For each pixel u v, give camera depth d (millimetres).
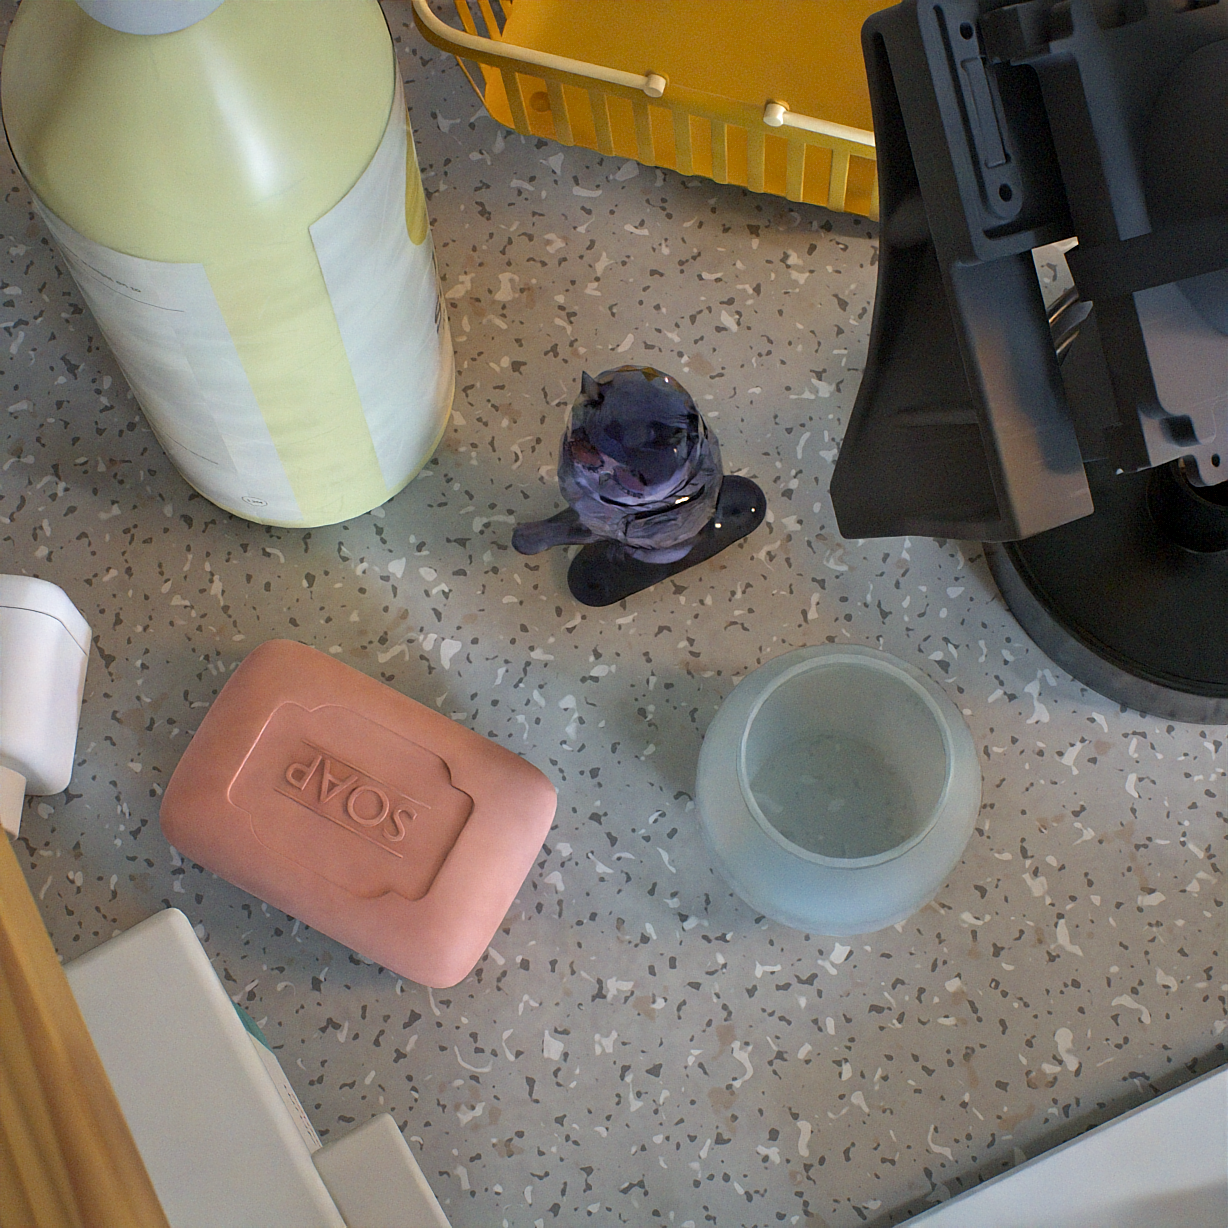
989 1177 654
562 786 686
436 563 704
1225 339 483
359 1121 662
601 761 687
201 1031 566
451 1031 668
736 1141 658
